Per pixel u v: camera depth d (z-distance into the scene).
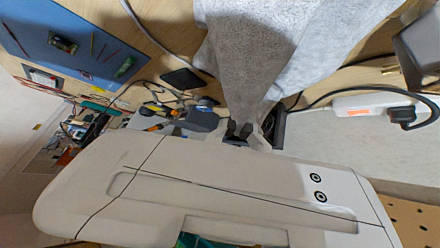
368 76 0.216
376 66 0.196
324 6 0.112
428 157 0.230
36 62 0.374
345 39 0.130
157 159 0.093
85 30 0.227
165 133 0.714
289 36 0.094
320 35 0.135
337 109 0.275
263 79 0.116
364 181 0.107
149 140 0.103
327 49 0.145
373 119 0.296
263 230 0.064
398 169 0.243
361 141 0.291
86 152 0.086
